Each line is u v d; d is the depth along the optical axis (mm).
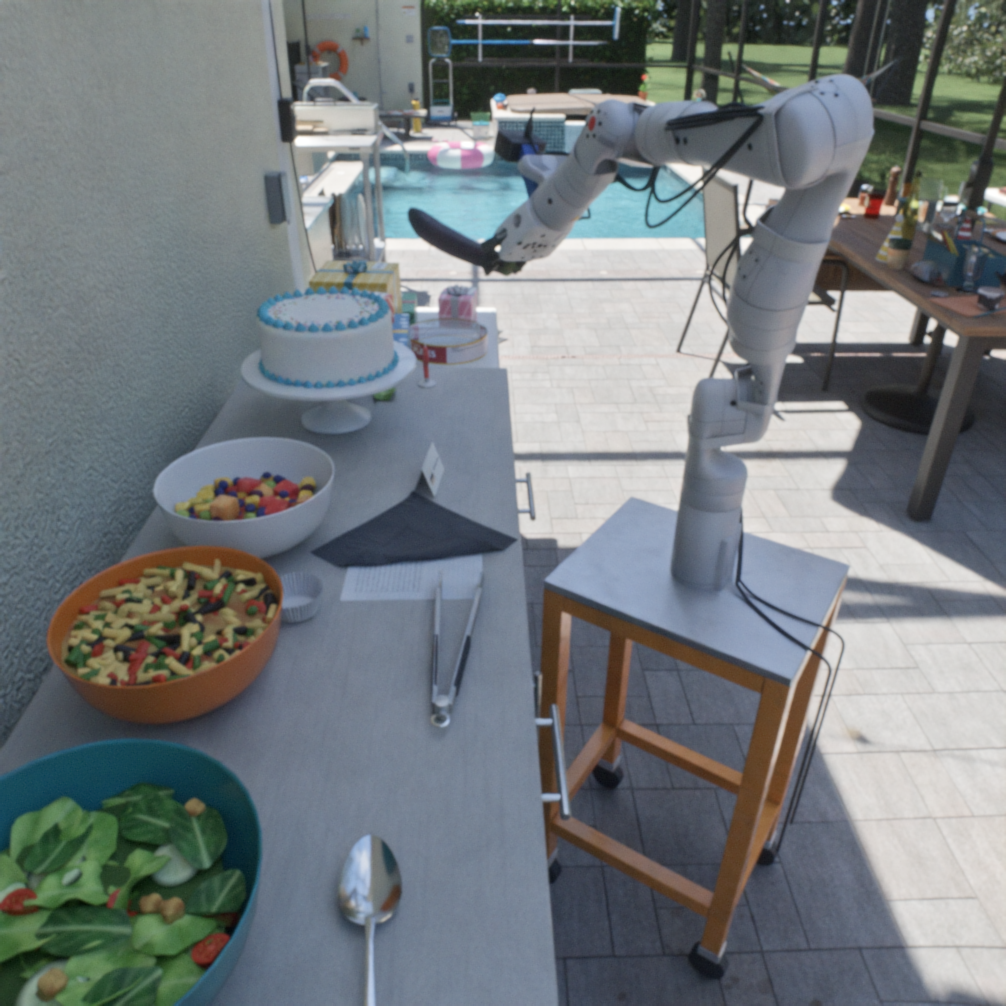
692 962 1488
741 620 1192
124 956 569
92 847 639
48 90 1006
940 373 4041
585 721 2033
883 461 3236
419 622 971
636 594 1243
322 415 1426
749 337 982
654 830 1764
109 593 885
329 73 12923
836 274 4295
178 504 1091
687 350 4310
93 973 555
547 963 622
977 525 2829
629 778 1889
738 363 4146
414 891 674
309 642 940
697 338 4469
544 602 1293
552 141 10684
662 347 4348
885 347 4353
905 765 1918
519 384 3911
